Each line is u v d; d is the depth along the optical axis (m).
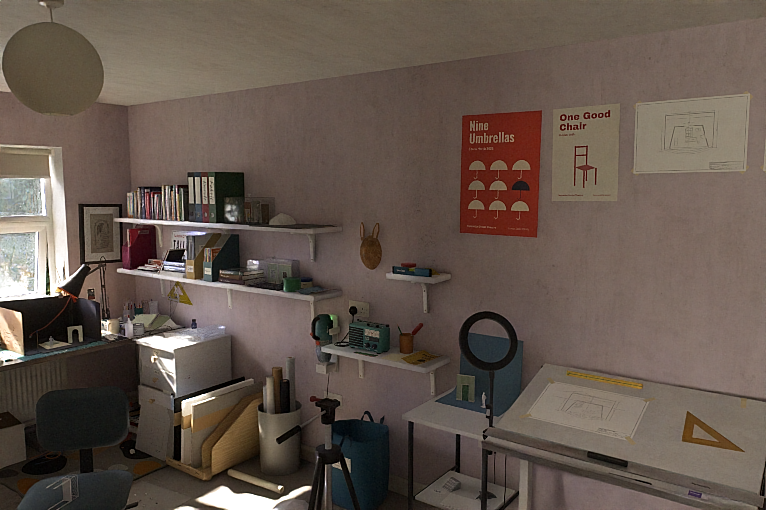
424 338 3.343
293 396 3.820
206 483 3.646
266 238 4.010
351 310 3.594
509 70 2.914
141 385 4.140
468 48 2.818
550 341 2.916
